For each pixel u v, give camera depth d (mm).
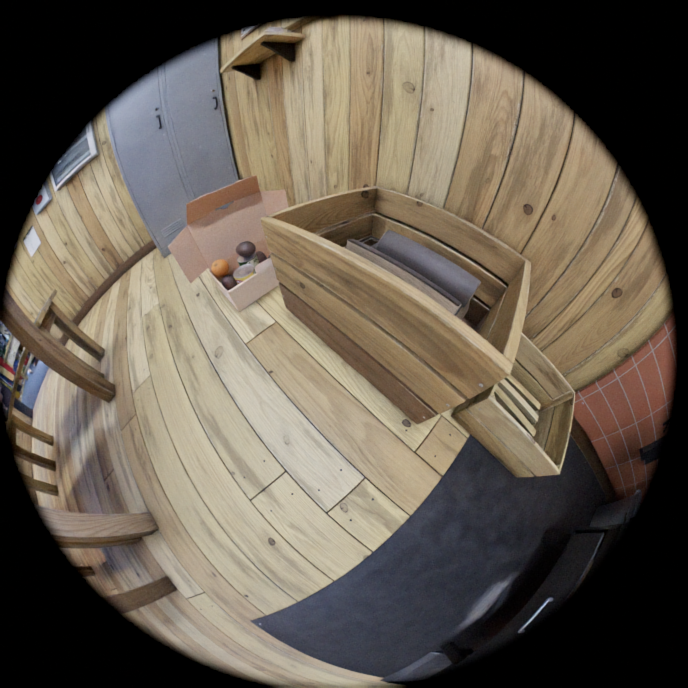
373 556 278
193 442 401
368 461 395
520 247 295
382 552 282
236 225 569
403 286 215
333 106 291
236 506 332
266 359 524
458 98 114
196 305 645
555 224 185
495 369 170
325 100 277
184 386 481
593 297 180
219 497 339
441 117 186
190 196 760
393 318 256
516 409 383
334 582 242
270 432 427
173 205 717
